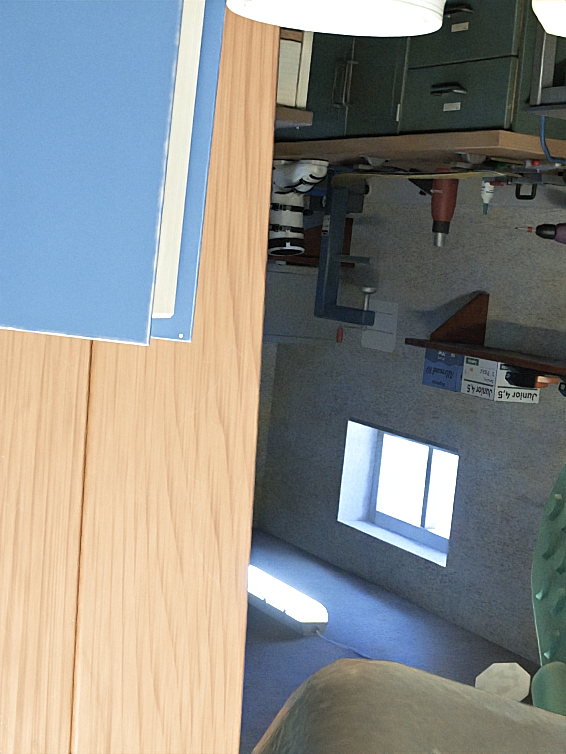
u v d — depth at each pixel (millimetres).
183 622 1172
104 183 793
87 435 1141
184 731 1173
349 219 5862
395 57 4409
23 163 804
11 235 808
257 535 6308
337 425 5899
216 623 1184
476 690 58
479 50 4001
